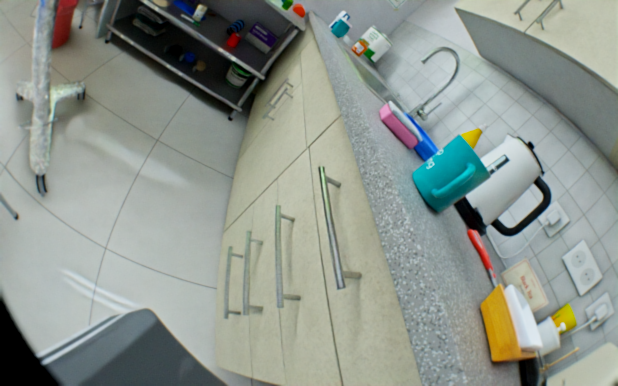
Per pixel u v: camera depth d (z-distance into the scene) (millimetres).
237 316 407
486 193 401
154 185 749
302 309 291
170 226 701
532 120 621
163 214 708
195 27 1014
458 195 275
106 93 737
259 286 404
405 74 1319
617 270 181
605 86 249
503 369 113
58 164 391
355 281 257
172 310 484
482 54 894
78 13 663
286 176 547
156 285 504
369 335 198
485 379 90
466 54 1005
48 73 281
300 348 246
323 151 472
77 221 380
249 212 624
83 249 349
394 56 1507
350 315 231
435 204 285
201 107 1275
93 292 293
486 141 746
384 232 222
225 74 1468
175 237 689
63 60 522
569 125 493
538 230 448
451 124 910
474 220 399
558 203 440
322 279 298
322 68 735
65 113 487
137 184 683
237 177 902
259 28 1392
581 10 305
